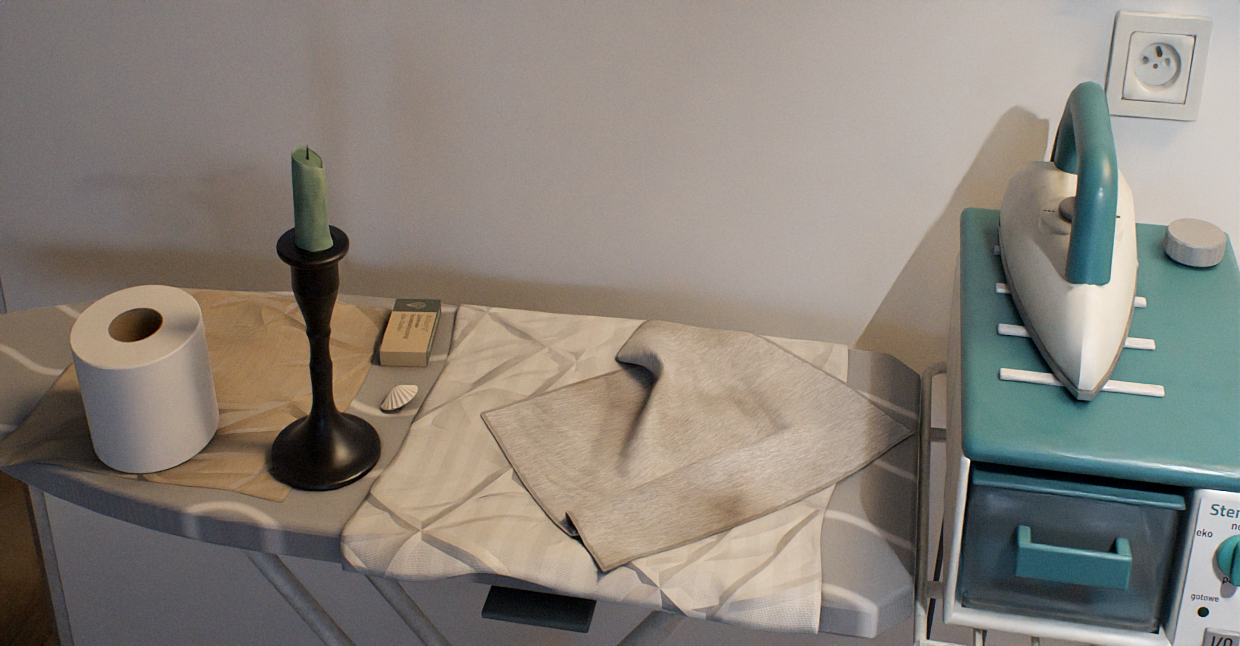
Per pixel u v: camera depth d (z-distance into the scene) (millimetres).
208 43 1505
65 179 1608
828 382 1377
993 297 1215
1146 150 1359
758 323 1513
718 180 1456
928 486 1279
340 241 1202
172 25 1504
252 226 1585
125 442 1256
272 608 1808
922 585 1174
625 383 1377
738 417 1333
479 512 1227
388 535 1201
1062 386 1110
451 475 1268
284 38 1485
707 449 1294
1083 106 1160
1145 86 1333
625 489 1247
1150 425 1070
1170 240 1257
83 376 1239
